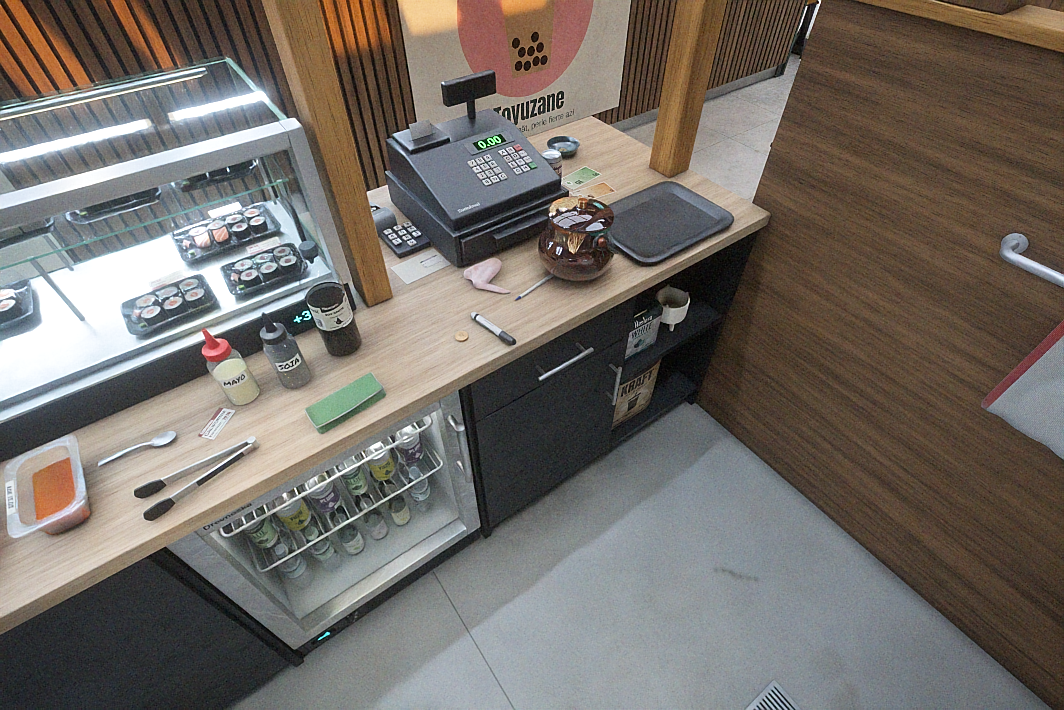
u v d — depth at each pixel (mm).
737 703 1504
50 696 1003
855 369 1532
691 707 1498
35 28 1841
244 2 2135
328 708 1501
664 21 3468
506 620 1654
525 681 1543
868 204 1303
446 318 1244
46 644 920
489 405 1297
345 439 1029
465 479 1380
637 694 1520
